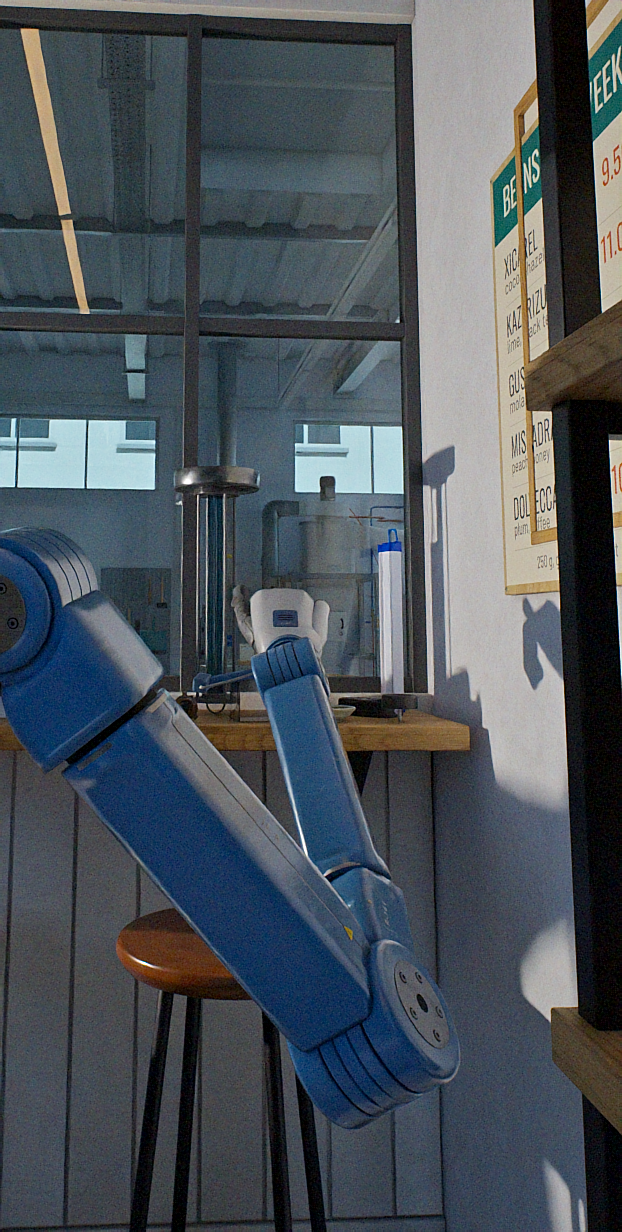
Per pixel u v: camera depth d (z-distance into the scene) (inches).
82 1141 67.34
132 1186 67.44
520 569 54.81
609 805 21.16
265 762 72.02
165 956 50.57
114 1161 67.28
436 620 72.56
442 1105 69.15
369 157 232.05
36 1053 67.97
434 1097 69.20
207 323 77.61
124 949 51.64
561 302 22.87
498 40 61.59
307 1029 30.16
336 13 81.14
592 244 23.06
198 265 78.15
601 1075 19.27
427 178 76.95
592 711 21.44
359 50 191.47
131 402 362.35
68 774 30.14
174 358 367.88
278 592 53.33
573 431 22.35
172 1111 67.98
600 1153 20.23
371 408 367.87
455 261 69.51
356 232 248.76
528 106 55.16
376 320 311.57
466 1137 64.02
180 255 270.00
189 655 73.60
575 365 21.00
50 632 29.75
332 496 341.50
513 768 57.02
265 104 211.52
